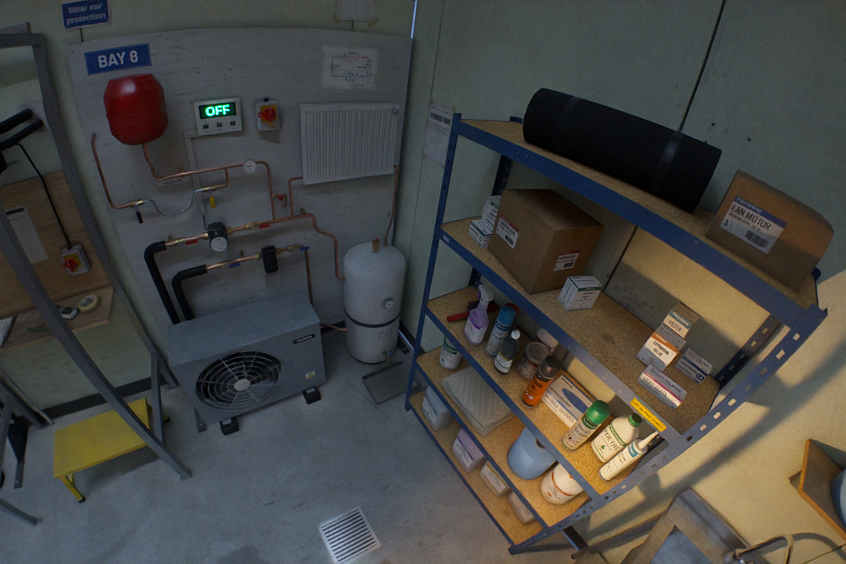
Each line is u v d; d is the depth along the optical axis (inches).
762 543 24.21
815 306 15.01
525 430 51.55
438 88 60.79
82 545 40.35
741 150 24.87
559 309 38.65
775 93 20.48
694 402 28.67
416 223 80.34
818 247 15.63
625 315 39.28
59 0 26.48
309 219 72.41
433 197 71.89
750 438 28.33
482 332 52.58
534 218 37.45
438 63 58.66
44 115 33.63
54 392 56.07
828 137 17.63
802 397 23.11
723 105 24.99
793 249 17.15
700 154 23.67
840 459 19.06
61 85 33.38
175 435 65.89
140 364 68.26
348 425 77.31
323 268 82.49
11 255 22.70
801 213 16.10
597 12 32.27
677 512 34.42
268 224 63.41
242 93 49.92
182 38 39.43
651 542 31.46
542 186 47.71
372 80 61.61
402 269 76.57
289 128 58.39
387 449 73.72
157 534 47.96
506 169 52.71
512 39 43.75
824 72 16.09
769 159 22.82
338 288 89.19
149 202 50.30
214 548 49.32
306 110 55.58
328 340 98.21
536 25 39.71
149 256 52.45
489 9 45.06
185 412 71.18
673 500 36.19
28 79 29.43
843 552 16.56
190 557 46.61
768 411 26.43
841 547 16.99
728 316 29.58
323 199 71.57
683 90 27.85
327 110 57.75
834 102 16.24
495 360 50.33
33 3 24.09
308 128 57.65
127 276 56.59
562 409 43.73
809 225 15.85
